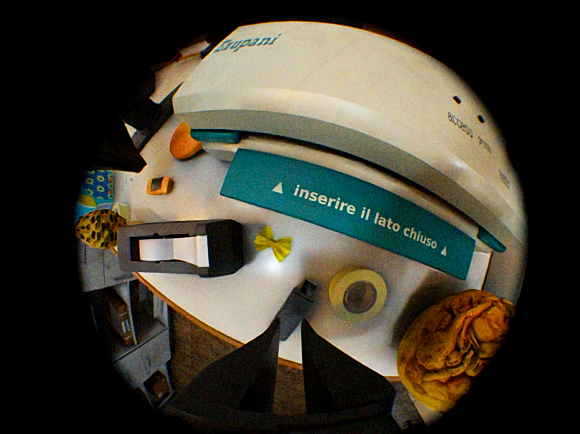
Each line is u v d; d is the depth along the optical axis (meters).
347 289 0.123
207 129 0.089
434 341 0.070
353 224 0.092
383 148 0.061
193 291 0.150
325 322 0.139
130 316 0.633
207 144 0.104
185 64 0.150
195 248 0.079
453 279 0.127
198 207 0.147
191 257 0.084
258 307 0.144
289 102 0.055
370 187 0.091
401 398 0.994
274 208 0.096
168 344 1.037
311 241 0.138
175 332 1.166
